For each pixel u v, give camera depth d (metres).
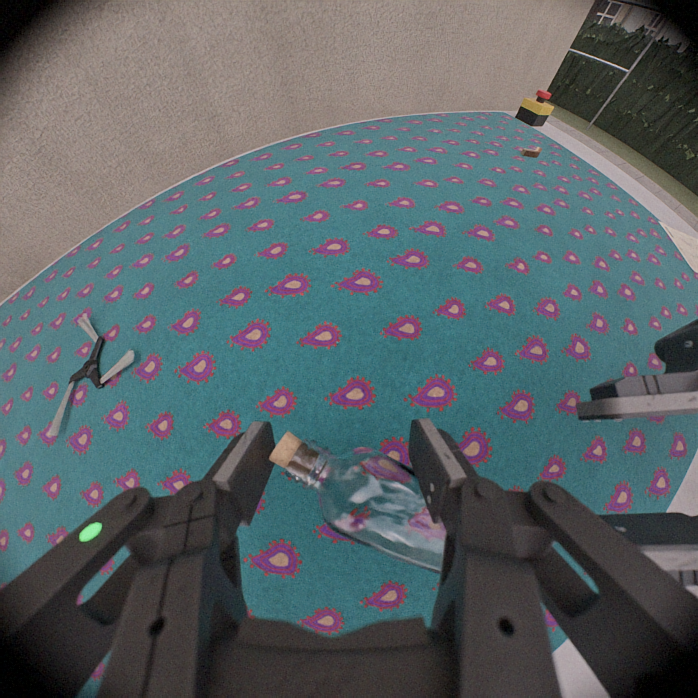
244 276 0.206
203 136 0.311
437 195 0.248
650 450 0.132
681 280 0.208
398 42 0.288
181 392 0.166
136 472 0.141
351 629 0.104
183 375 0.172
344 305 0.190
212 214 0.248
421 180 0.261
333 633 0.103
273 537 0.129
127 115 0.218
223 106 0.284
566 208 0.254
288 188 0.258
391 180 0.260
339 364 0.173
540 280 0.200
